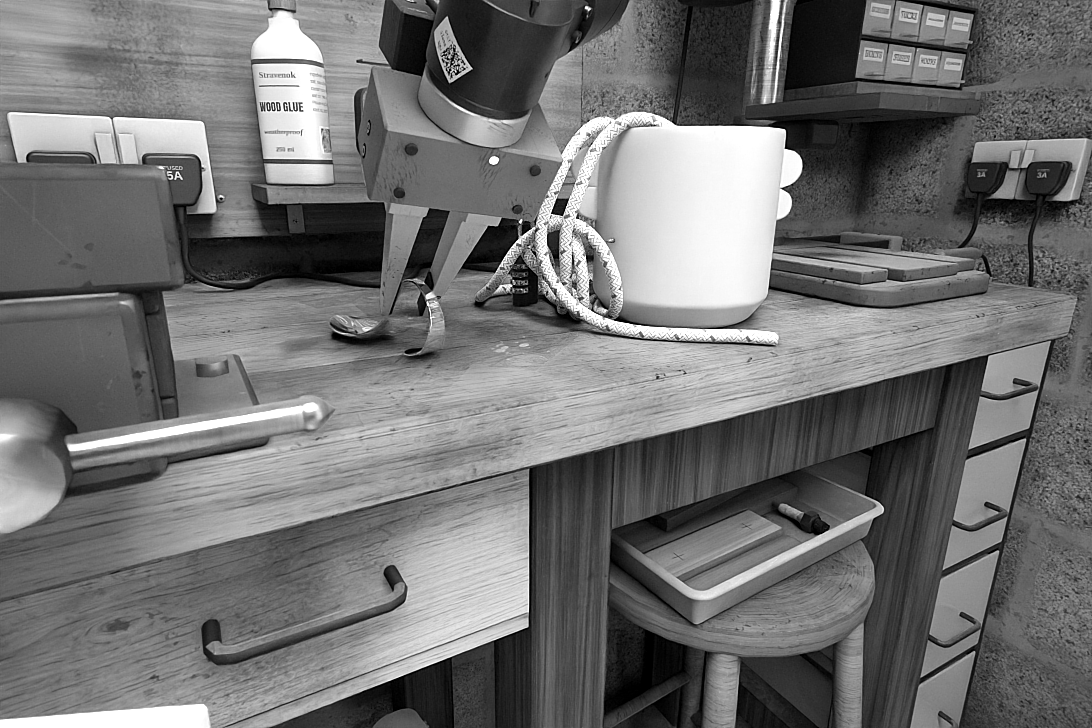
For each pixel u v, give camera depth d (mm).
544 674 497
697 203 475
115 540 277
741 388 451
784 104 671
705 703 596
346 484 322
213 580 351
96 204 201
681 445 514
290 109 609
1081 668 1048
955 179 1103
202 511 291
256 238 747
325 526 375
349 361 435
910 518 743
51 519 263
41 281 199
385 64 649
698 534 664
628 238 503
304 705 405
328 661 400
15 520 175
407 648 427
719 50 1004
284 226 705
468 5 275
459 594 436
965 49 1044
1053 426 1031
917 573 760
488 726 1129
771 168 488
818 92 968
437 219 788
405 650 426
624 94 940
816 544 624
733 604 588
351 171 724
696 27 973
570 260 505
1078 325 984
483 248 890
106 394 207
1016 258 1041
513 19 273
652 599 602
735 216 481
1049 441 1039
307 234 719
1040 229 1008
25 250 196
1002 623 1140
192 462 286
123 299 205
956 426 716
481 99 300
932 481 722
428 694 904
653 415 416
